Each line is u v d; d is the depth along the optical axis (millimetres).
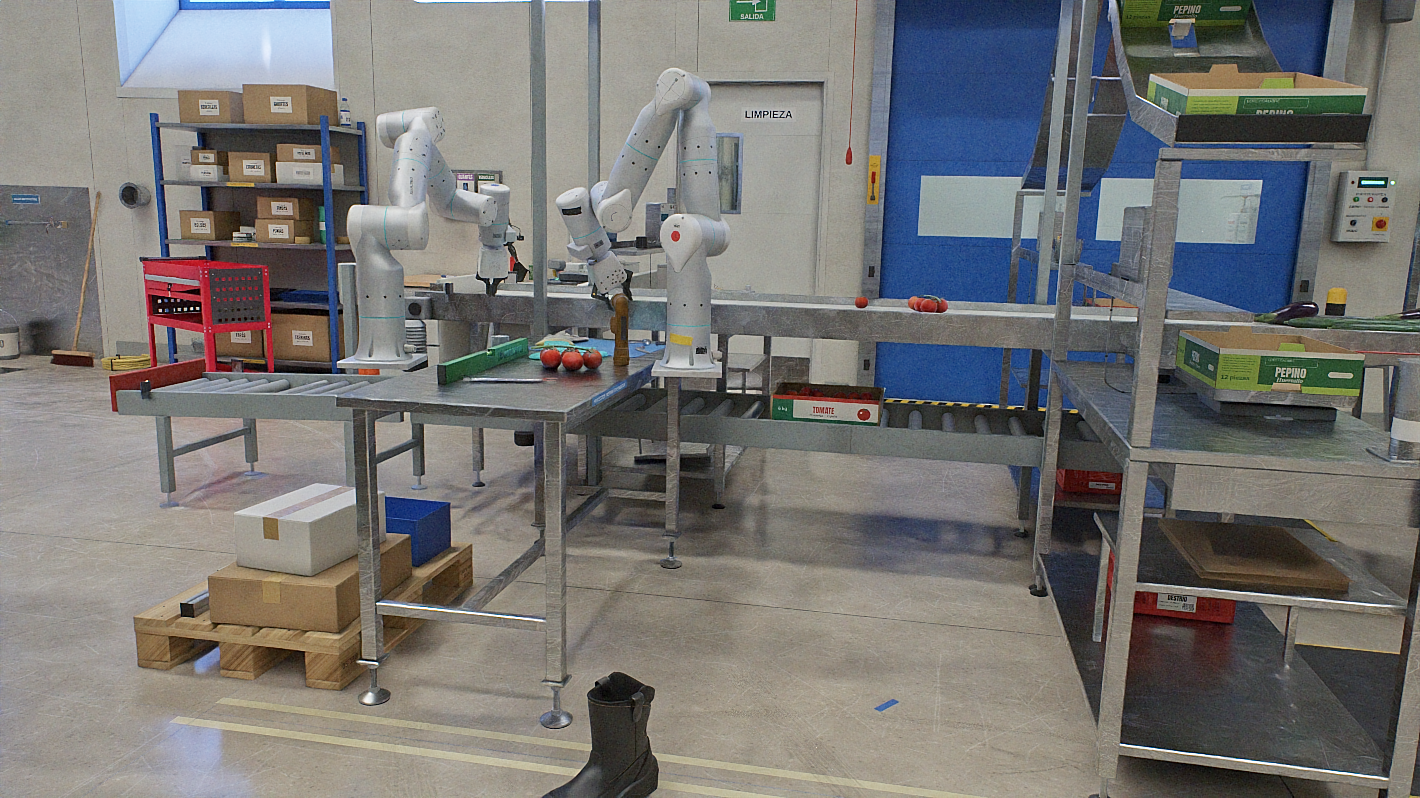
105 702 2568
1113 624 2134
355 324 4551
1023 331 3380
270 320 6460
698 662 2865
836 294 6697
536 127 3549
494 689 2676
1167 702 2379
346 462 3985
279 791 2197
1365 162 5950
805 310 3514
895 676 2810
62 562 3535
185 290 6242
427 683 2702
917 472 5060
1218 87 2268
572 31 6742
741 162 6718
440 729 2466
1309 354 2341
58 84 7578
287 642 2654
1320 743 2215
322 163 6729
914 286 6517
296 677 2720
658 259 6897
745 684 2739
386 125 3000
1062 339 3280
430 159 2961
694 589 3417
